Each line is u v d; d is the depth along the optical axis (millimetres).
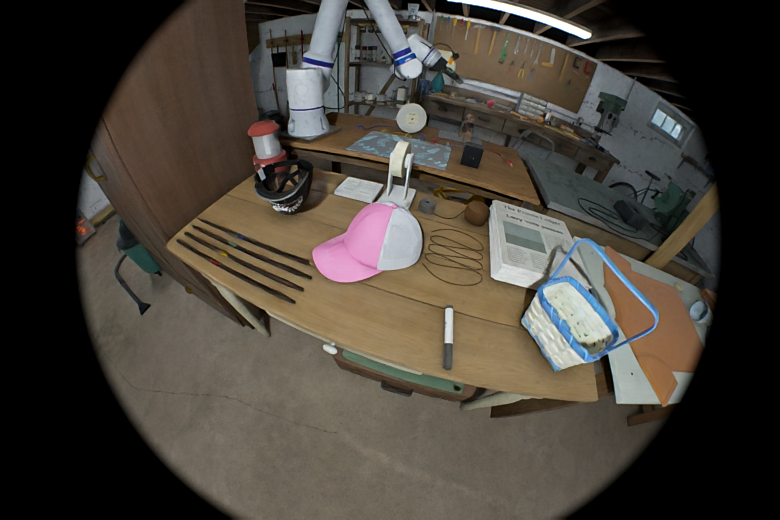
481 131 2576
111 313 844
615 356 362
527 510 524
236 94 591
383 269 493
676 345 360
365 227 465
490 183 738
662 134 1630
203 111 501
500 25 1657
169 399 672
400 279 506
